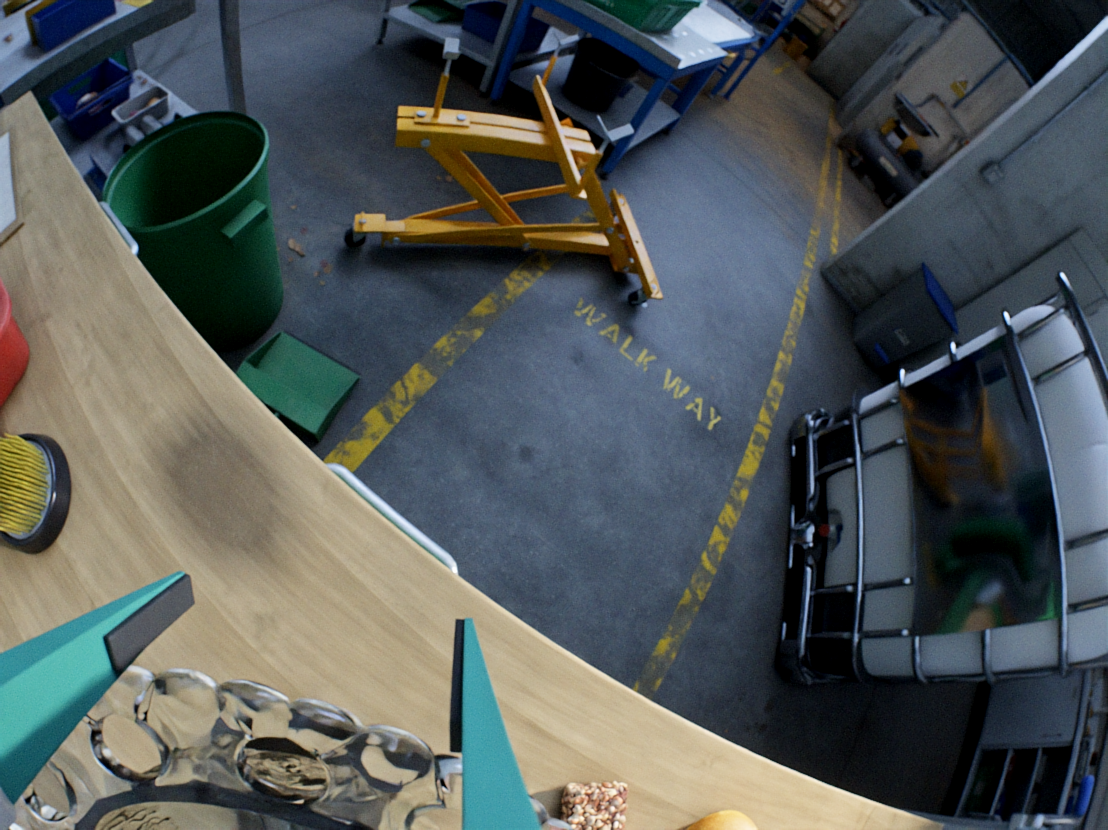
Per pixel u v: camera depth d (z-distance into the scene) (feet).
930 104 8.698
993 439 2.411
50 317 0.506
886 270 6.231
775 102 11.264
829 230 8.230
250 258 2.602
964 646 2.134
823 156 10.712
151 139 1.941
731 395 5.033
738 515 4.464
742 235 6.499
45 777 0.229
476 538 3.504
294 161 4.175
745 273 6.091
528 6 4.101
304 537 0.598
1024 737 3.399
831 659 3.438
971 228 4.578
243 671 0.489
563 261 4.866
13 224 0.479
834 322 6.687
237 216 2.171
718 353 5.207
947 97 8.058
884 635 2.883
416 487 3.486
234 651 0.495
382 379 3.698
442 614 0.629
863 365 6.616
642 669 3.531
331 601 0.579
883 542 3.370
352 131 4.612
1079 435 1.639
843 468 4.200
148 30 1.744
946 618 2.330
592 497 3.972
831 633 3.470
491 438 3.851
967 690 5.194
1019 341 2.335
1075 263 2.982
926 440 3.133
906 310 5.574
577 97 5.316
